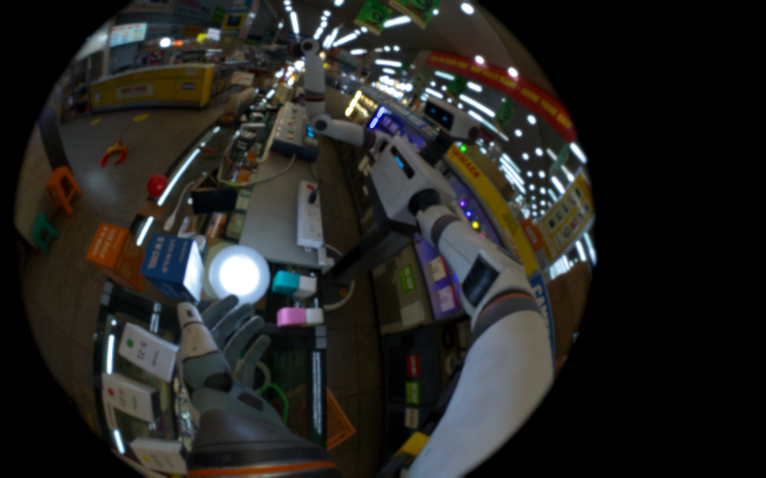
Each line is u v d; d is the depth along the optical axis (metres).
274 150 0.618
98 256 0.145
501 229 0.575
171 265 0.200
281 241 0.415
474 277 0.149
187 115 2.322
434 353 0.785
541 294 0.270
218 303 0.160
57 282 0.404
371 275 1.722
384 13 1.756
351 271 1.033
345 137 0.638
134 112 1.948
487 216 0.671
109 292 0.202
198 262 0.272
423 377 0.782
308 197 0.483
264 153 0.597
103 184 1.086
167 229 0.330
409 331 1.053
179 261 0.208
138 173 1.363
